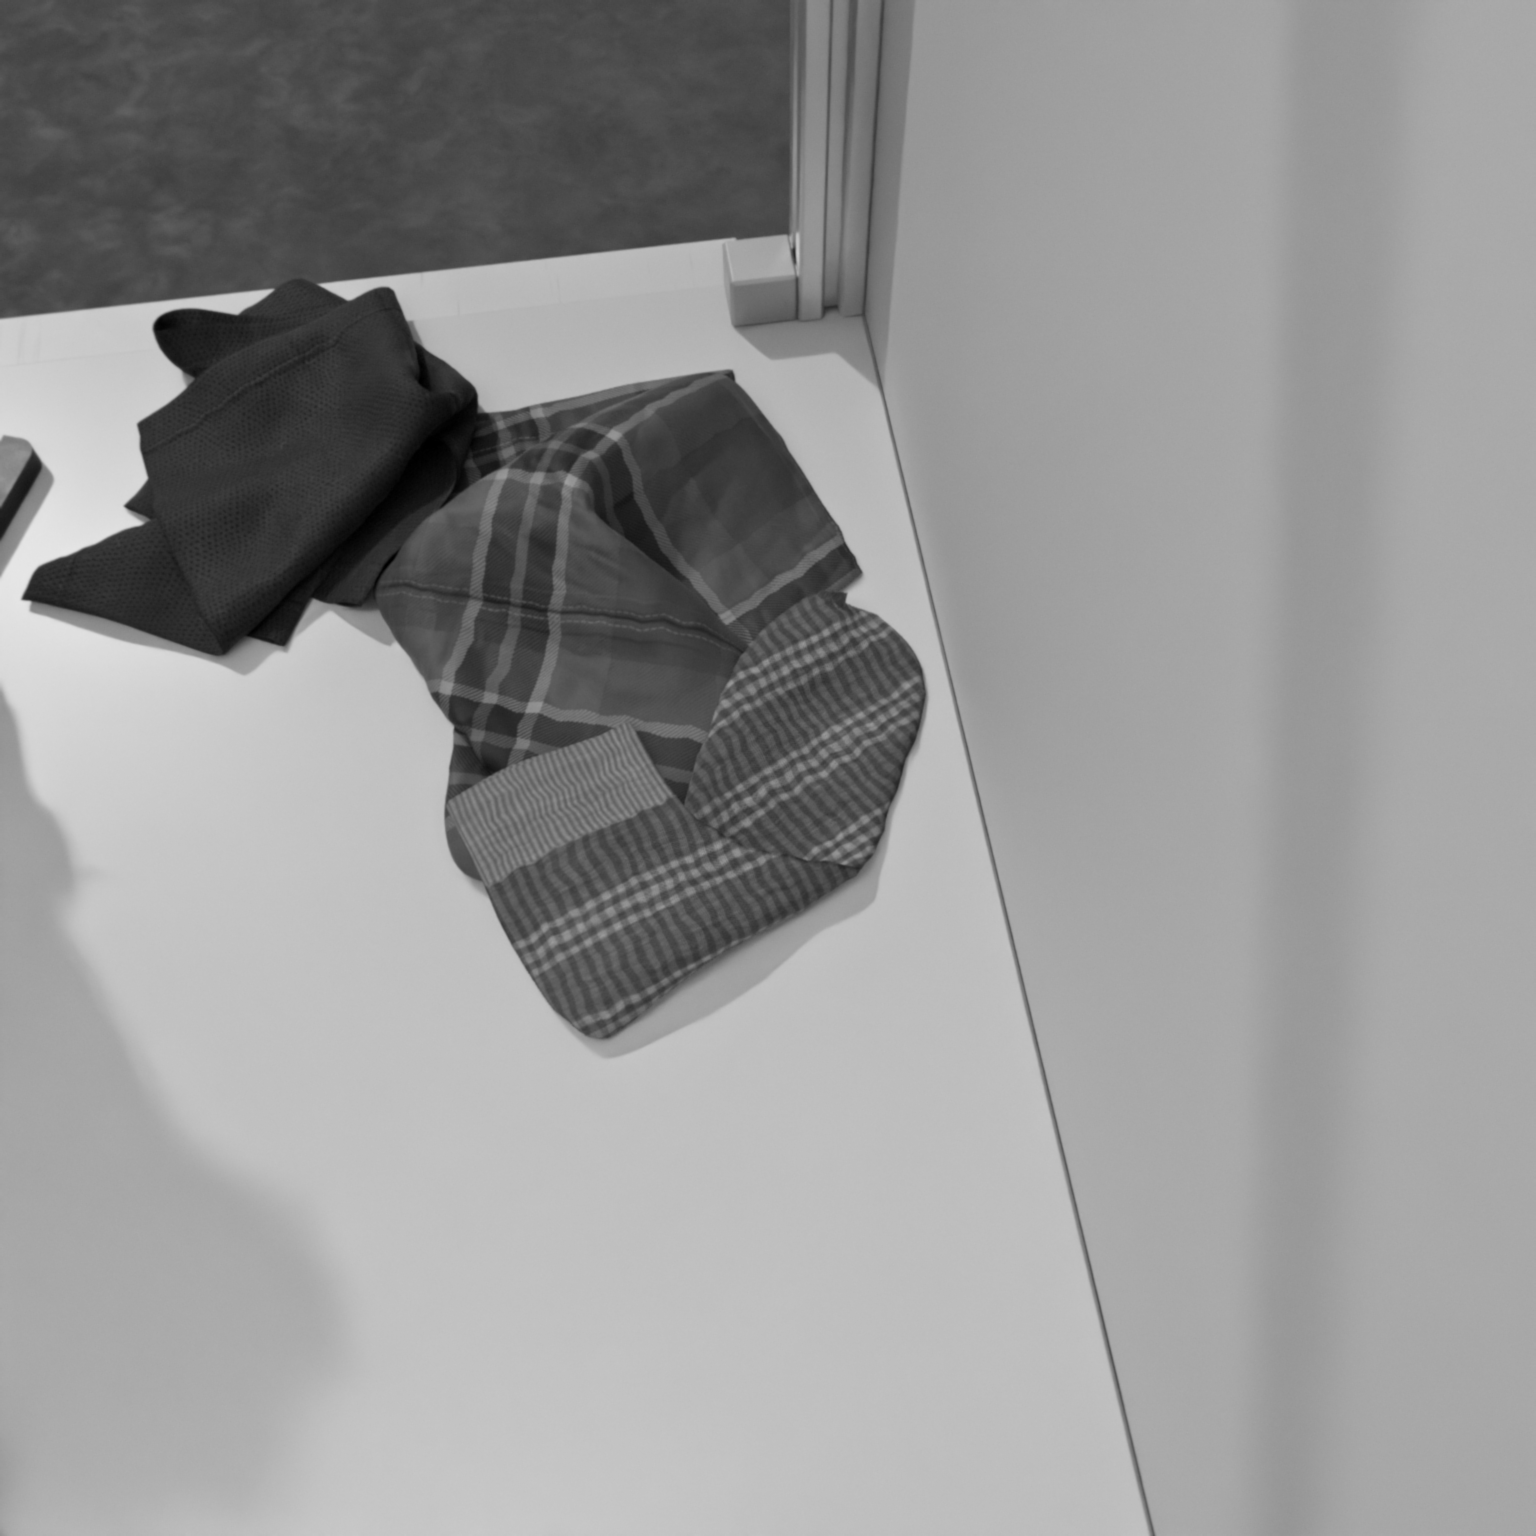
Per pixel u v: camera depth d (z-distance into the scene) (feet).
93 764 1.926
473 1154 1.694
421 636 1.947
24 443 2.127
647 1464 1.546
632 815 1.809
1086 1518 1.521
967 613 1.823
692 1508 1.527
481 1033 1.759
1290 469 0.873
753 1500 1.530
